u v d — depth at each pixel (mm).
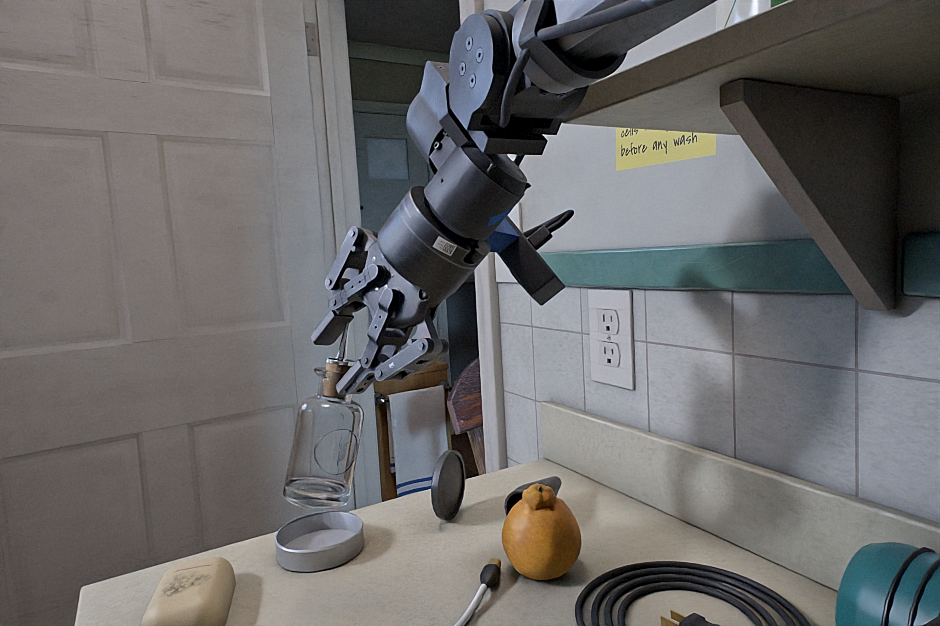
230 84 1535
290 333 1641
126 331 1429
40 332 1336
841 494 477
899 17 262
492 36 335
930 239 409
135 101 1414
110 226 1404
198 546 1537
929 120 412
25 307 1319
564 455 777
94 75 1370
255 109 1564
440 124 403
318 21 1680
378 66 3546
